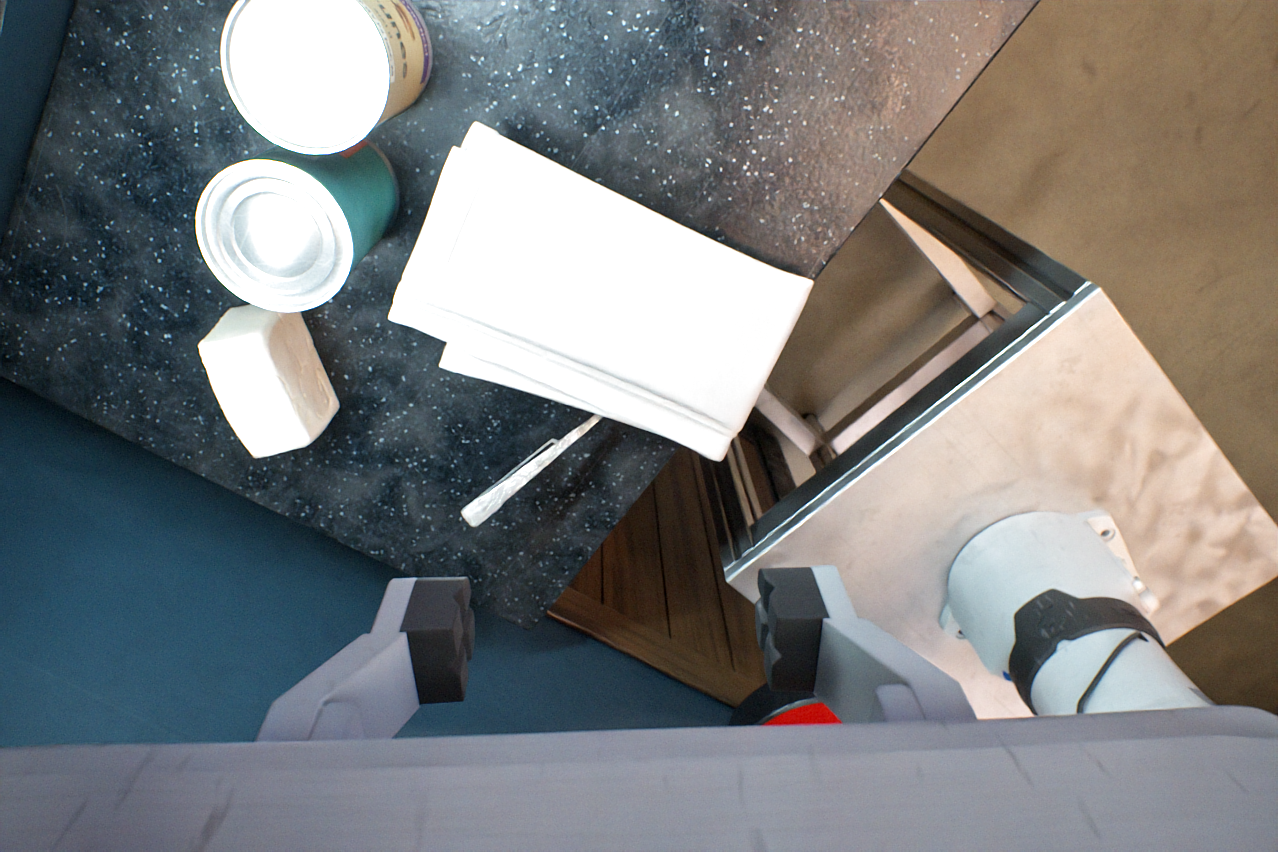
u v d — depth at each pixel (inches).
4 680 17.47
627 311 19.02
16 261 20.10
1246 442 65.39
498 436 22.91
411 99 17.82
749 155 19.44
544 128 19.01
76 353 21.34
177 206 19.61
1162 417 27.86
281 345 19.55
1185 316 59.94
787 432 57.49
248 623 22.43
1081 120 53.05
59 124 18.60
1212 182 55.20
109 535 21.87
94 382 21.75
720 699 32.52
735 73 18.57
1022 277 28.90
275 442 19.92
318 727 4.85
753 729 4.46
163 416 22.30
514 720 25.44
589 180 17.89
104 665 19.05
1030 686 26.16
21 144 18.67
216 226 15.72
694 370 20.03
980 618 29.24
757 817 3.95
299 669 22.27
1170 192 55.46
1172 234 56.90
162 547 22.63
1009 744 4.29
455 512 24.10
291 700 5.04
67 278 20.36
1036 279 28.69
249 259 16.05
